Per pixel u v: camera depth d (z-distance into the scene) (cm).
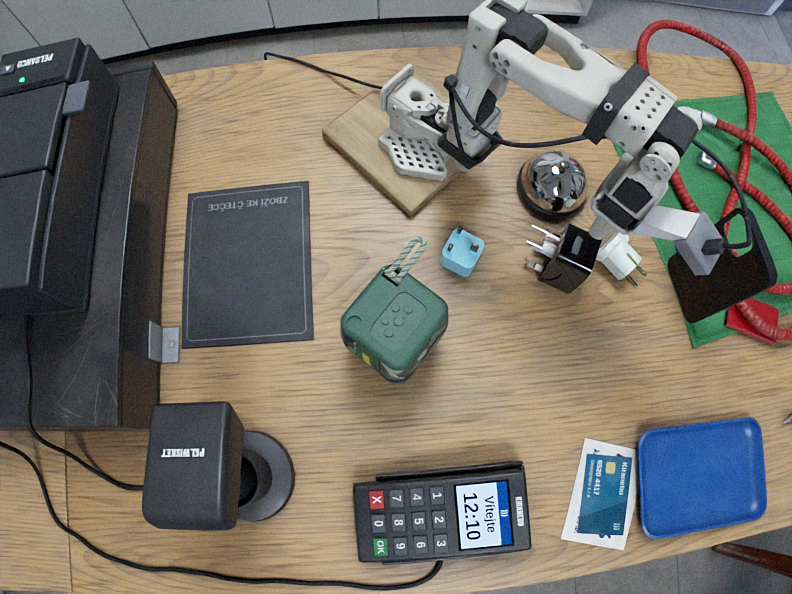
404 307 44.3
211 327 55.8
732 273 45.8
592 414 53.6
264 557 49.6
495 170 61.1
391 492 47.7
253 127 62.7
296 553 49.8
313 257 58.1
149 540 49.8
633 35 181.4
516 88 64.4
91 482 51.2
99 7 143.4
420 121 54.3
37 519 49.9
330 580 49.1
